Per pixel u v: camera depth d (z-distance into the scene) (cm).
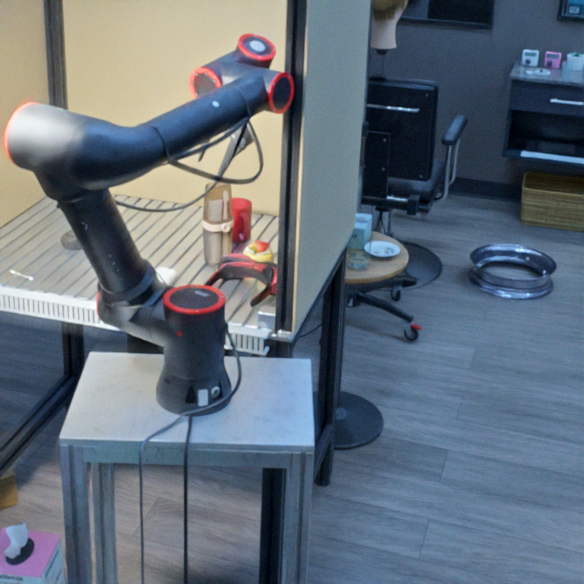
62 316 225.0
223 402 182.8
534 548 275.7
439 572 265.5
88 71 275.6
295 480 182.0
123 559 266.1
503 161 523.0
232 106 174.3
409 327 380.7
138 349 340.9
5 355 363.1
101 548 222.1
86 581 191.4
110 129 156.9
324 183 222.4
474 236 483.2
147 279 186.6
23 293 227.4
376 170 405.2
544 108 473.9
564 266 453.7
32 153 160.9
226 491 294.2
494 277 421.9
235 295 229.4
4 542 176.5
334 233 242.5
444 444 320.2
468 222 500.0
